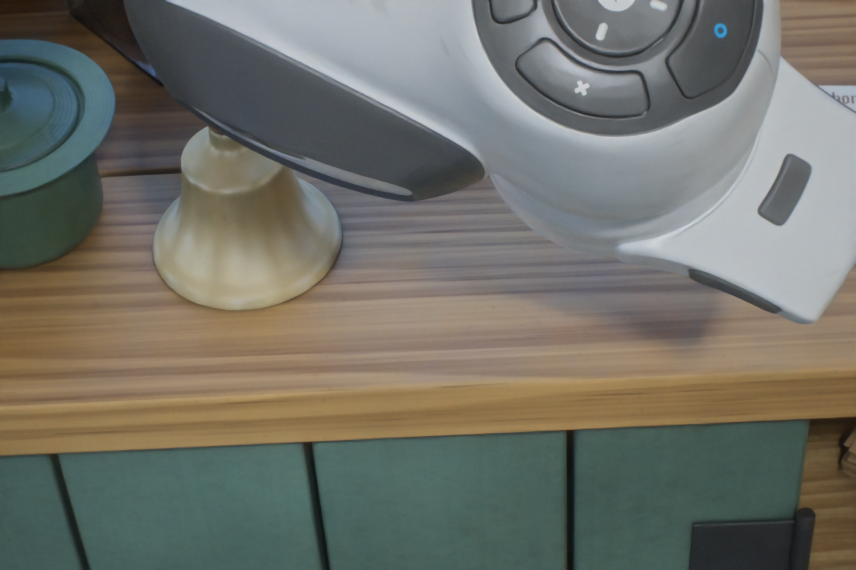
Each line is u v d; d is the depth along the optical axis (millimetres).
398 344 862
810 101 632
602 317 867
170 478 924
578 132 497
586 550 971
